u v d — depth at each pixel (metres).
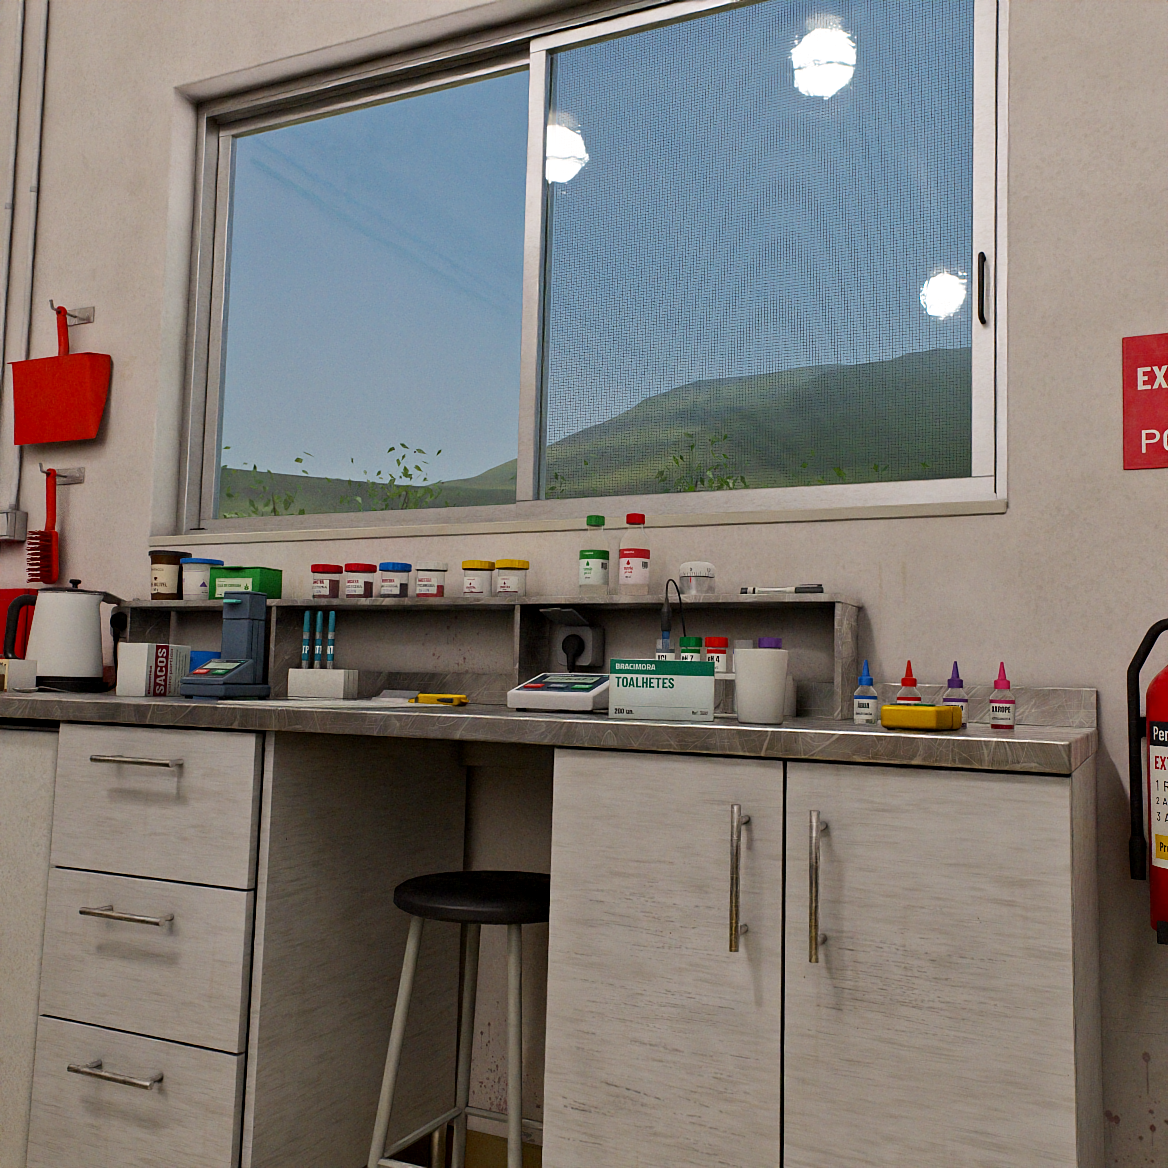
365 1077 1.928
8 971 1.947
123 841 1.826
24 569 2.878
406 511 2.542
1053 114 1.894
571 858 1.483
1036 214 1.892
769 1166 1.339
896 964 1.297
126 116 2.859
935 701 1.877
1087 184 1.862
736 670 1.499
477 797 2.255
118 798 1.839
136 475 2.739
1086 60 1.880
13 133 3.012
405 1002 1.775
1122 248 1.830
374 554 2.416
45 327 2.923
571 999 1.466
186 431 2.792
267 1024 1.718
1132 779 1.662
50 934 1.877
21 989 1.930
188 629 2.624
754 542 2.052
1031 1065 1.228
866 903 1.317
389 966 1.990
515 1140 1.654
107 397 2.804
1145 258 1.814
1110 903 1.756
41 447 2.891
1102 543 1.804
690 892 1.409
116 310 2.817
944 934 1.277
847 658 1.869
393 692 2.019
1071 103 1.884
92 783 1.867
